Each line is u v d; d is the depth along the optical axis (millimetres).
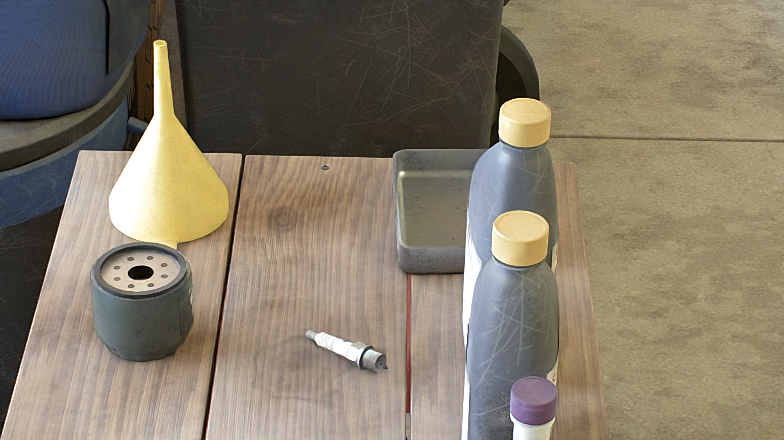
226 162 1694
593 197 2662
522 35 3043
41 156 1880
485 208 1354
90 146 1925
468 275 1426
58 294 1529
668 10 3121
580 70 2954
